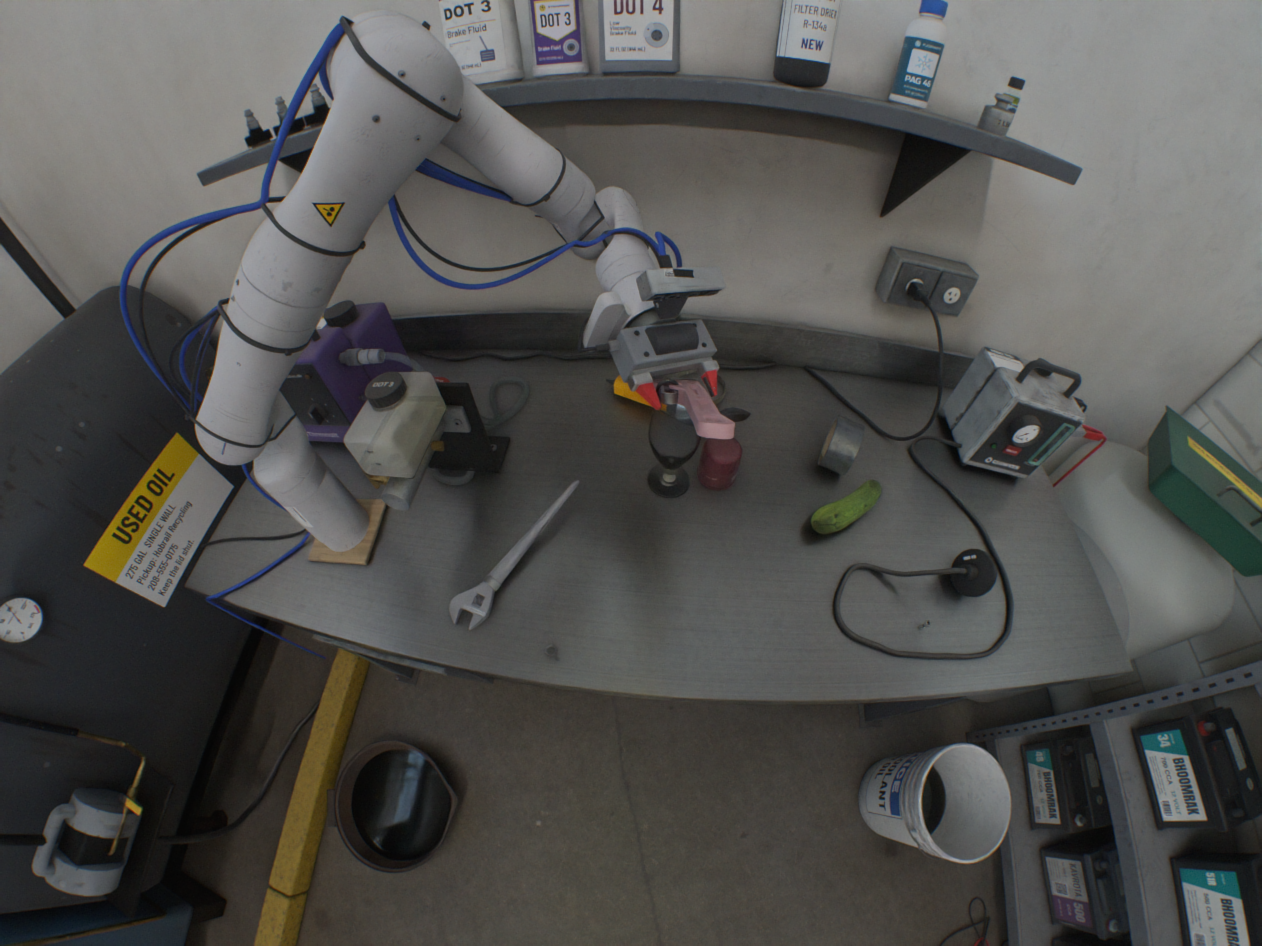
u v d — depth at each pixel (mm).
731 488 679
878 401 801
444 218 706
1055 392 536
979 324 711
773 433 749
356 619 555
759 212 642
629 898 903
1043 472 672
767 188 604
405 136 225
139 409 717
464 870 946
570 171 369
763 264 723
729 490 677
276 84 470
